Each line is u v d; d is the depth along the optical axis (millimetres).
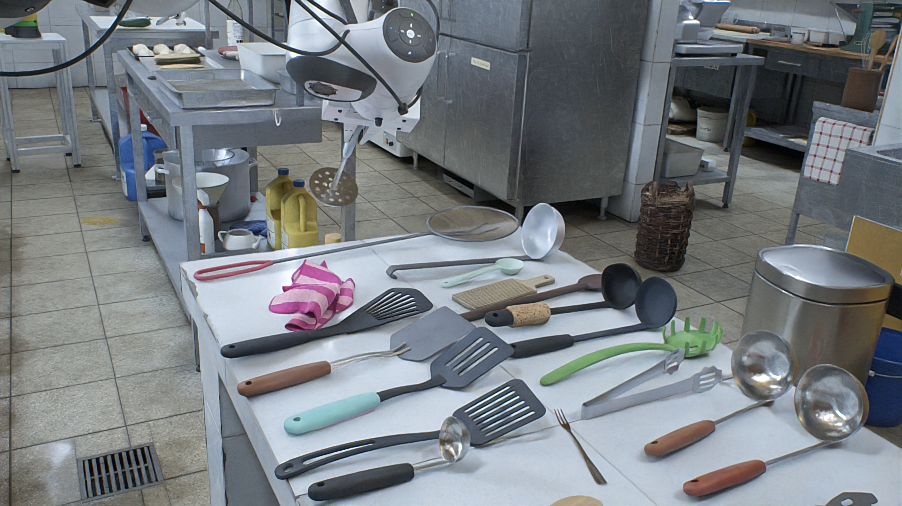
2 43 4344
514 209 4449
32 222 3833
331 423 900
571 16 3753
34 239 3624
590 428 928
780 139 5726
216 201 3139
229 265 1313
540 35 3708
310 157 5304
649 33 4015
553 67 3804
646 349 1075
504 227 1546
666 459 878
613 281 1274
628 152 4269
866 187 2331
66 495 1988
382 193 4604
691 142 6413
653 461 873
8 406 2345
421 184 4826
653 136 4191
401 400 962
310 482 806
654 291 1200
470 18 4037
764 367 1039
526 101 3798
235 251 2939
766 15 6447
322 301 1138
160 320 2925
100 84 7337
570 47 3811
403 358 1059
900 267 2626
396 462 845
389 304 1223
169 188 3353
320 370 994
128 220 3934
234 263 1319
